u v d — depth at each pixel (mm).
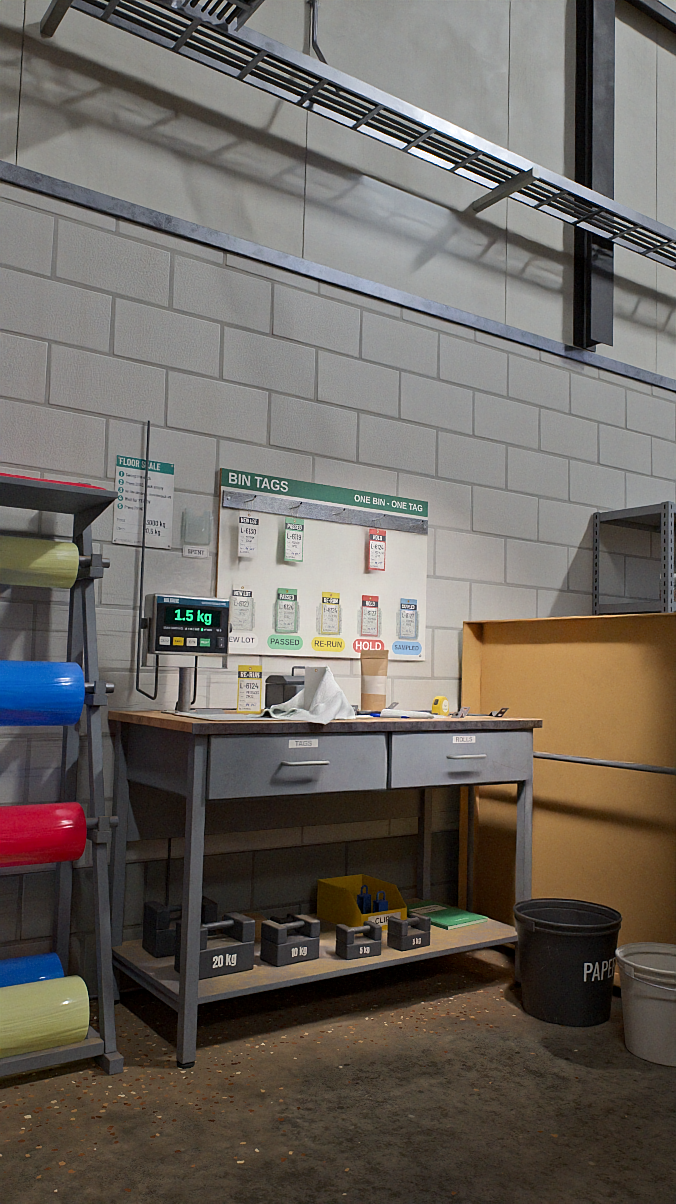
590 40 4572
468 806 3713
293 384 3518
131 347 3151
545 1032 2802
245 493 3346
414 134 3641
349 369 3671
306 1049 2627
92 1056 2440
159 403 3200
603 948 2870
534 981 2914
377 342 3759
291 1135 2140
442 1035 2756
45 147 3011
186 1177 1952
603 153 4458
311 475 3548
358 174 3741
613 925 2881
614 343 4612
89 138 3098
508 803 3716
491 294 4139
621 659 3310
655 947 2843
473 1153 2083
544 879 3536
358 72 3765
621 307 4656
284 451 3483
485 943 3112
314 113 3482
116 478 3096
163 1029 2742
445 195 4007
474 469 4033
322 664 3535
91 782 2674
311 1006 2963
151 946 2861
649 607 4160
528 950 2934
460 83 4089
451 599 3923
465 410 4019
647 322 4771
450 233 4014
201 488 3277
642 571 4658
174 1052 2581
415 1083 2429
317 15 3624
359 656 3614
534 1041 2730
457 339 4011
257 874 3334
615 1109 2314
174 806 3098
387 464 3759
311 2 3633
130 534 3115
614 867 3276
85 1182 1923
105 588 3060
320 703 2838
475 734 3110
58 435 2993
